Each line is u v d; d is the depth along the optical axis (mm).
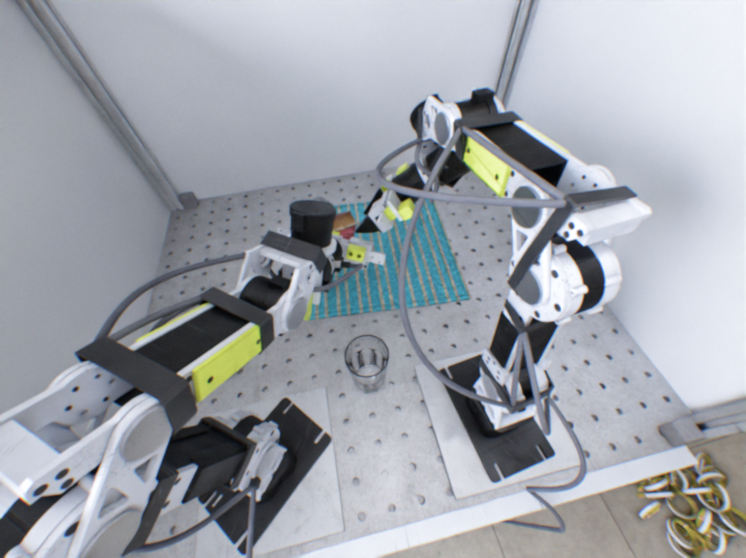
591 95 668
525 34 805
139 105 778
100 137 729
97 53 684
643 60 555
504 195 337
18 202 503
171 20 668
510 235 879
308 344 706
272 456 450
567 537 1147
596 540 1139
